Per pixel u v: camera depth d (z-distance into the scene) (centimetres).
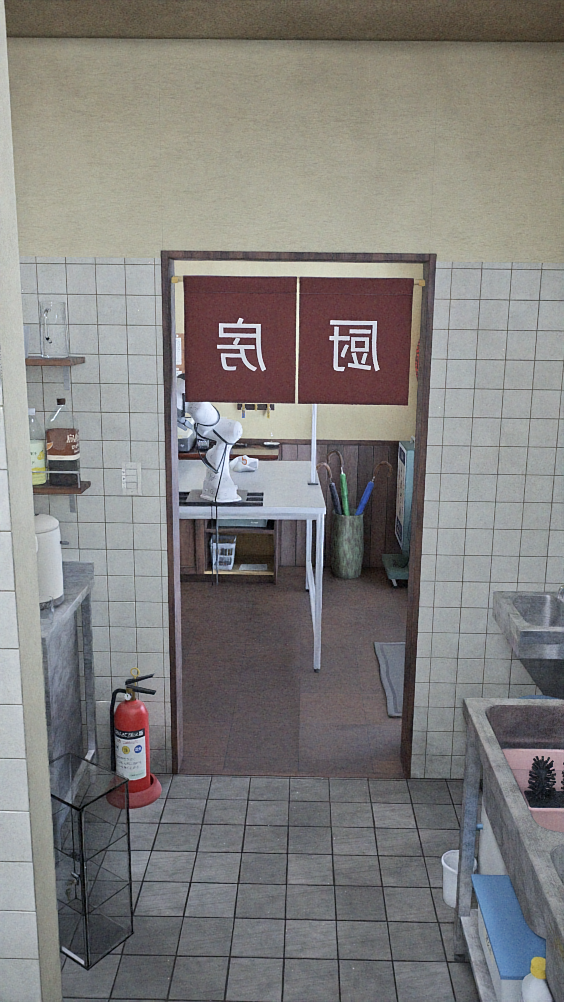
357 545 565.4
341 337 295.7
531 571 305.6
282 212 278.8
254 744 349.3
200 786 317.8
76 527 304.6
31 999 153.9
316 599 411.4
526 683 315.5
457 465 297.2
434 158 274.3
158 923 246.2
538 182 275.4
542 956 195.0
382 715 376.1
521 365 288.9
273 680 410.6
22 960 152.1
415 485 305.8
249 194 277.7
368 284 290.3
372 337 295.7
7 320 130.7
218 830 291.0
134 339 289.0
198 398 301.3
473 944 218.9
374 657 439.9
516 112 270.7
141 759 304.6
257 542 591.1
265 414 572.9
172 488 300.1
